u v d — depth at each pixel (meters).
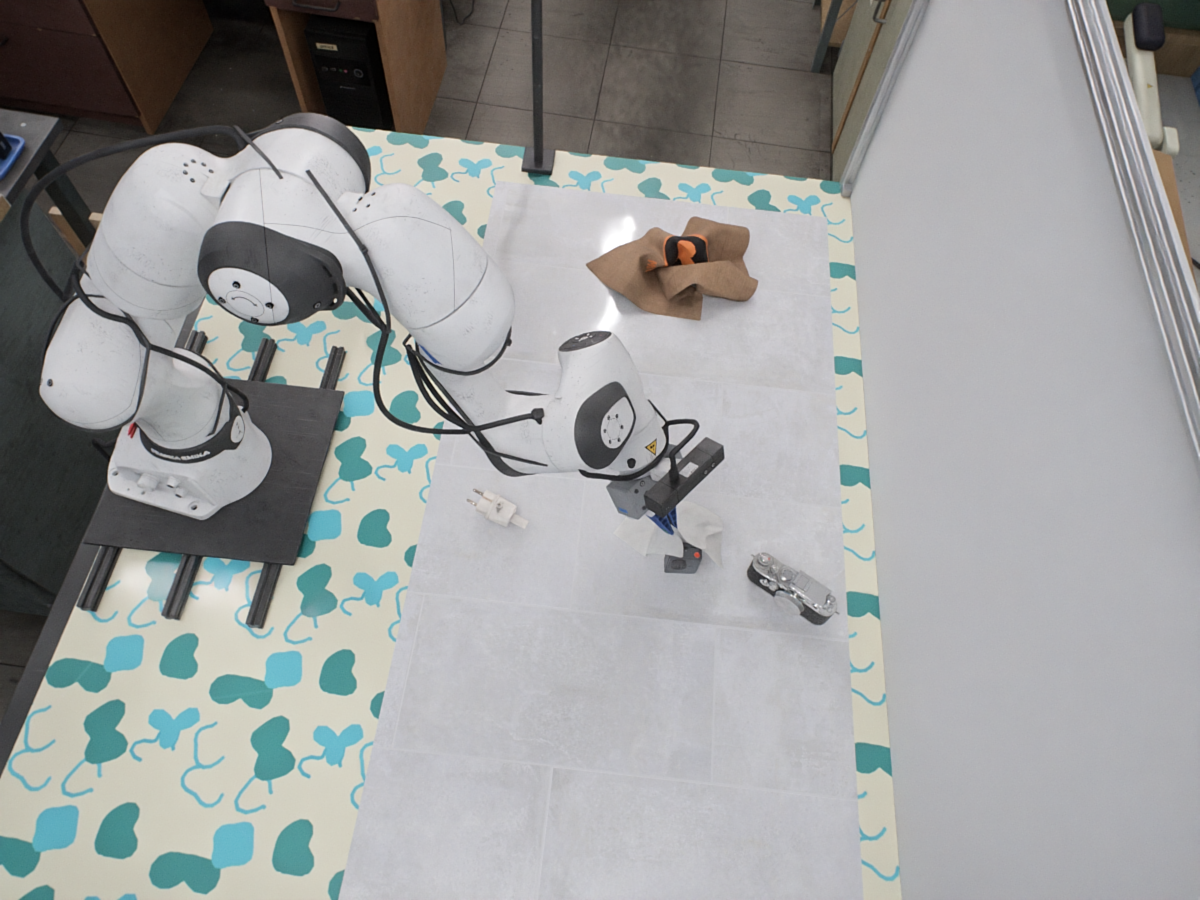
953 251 1.113
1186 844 0.594
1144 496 0.676
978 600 0.935
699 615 1.217
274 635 1.169
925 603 1.077
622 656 1.181
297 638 1.169
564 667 1.169
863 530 1.300
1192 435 0.601
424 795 1.079
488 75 2.945
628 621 1.206
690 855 1.064
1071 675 0.748
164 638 1.159
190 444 1.113
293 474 1.261
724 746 1.130
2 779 1.064
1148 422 0.681
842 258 1.573
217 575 1.206
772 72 3.042
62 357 0.891
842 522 1.305
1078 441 0.776
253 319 0.747
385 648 1.169
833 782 1.116
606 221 1.582
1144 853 0.635
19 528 1.626
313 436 1.295
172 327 0.974
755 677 1.178
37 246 1.563
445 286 0.777
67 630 1.157
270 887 1.022
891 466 1.254
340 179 0.776
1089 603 0.733
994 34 1.064
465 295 0.791
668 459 1.088
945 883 0.944
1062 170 0.860
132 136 2.698
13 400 1.560
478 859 1.048
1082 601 0.743
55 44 2.432
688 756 1.121
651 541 1.205
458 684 1.149
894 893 1.058
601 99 2.919
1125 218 0.709
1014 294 0.930
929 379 1.145
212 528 1.212
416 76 2.621
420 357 0.891
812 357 1.455
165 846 1.037
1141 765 0.647
